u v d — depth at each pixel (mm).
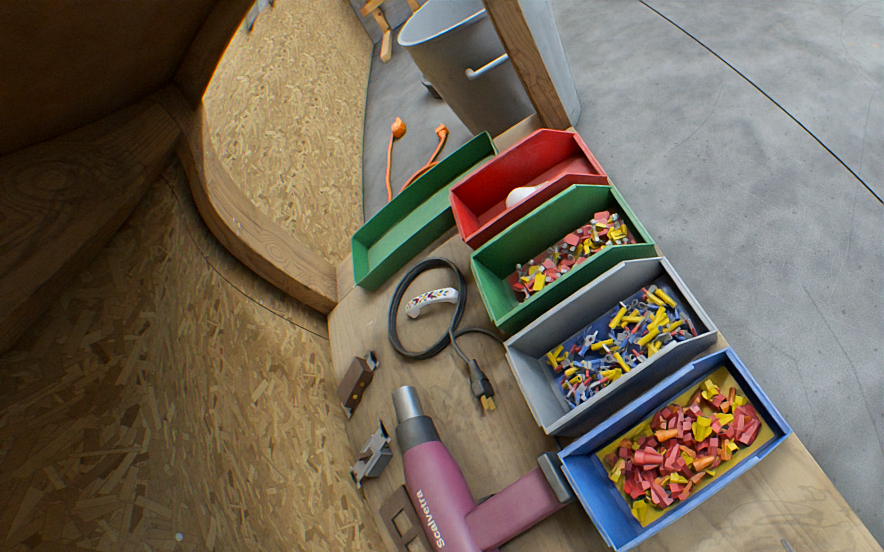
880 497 518
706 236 679
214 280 160
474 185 449
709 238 678
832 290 639
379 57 1076
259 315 281
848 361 595
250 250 249
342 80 755
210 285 146
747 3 975
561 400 401
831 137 763
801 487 368
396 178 774
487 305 367
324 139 604
